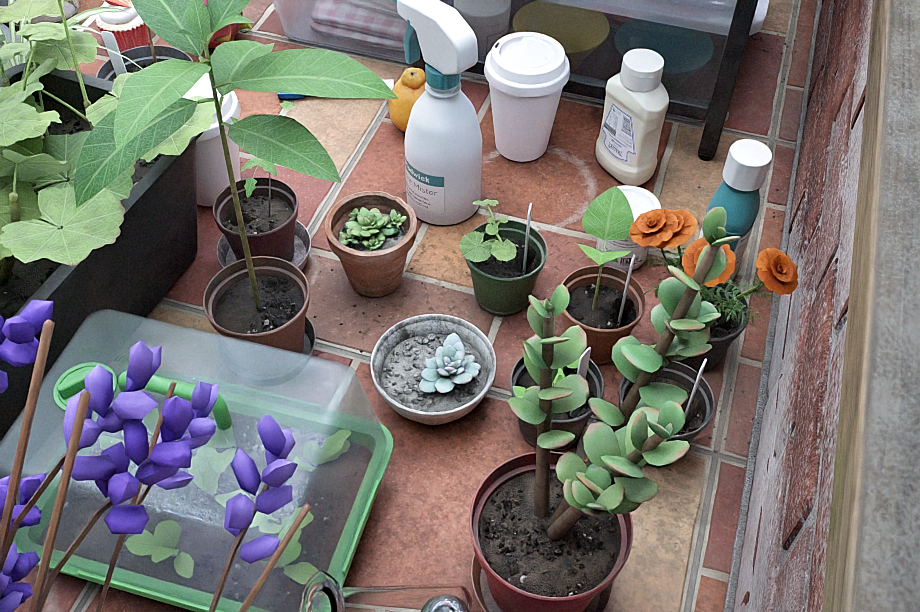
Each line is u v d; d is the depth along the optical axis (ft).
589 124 3.659
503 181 3.443
